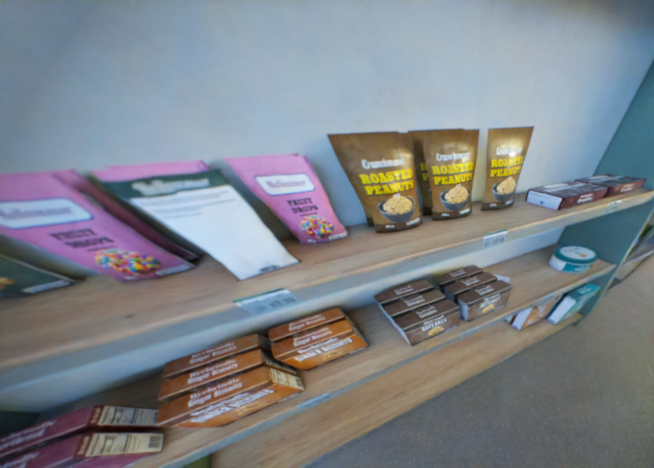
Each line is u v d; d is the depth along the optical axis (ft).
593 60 1.594
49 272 1.043
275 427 2.689
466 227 1.611
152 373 1.832
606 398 3.330
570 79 1.620
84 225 0.891
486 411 3.206
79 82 0.778
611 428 3.015
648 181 2.305
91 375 1.599
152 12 0.747
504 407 3.246
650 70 1.879
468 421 3.105
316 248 1.386
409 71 1.168
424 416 3.163
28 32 0.682
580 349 4.019
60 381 1.527
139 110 0.876
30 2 0.654
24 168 0.853
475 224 1.652
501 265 3.111
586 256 2.811
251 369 1.496
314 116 1.126
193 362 1.508
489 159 1.510
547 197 1.863
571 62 1.531
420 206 1.837
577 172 2.479
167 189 0.793
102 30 0.731
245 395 1.379
